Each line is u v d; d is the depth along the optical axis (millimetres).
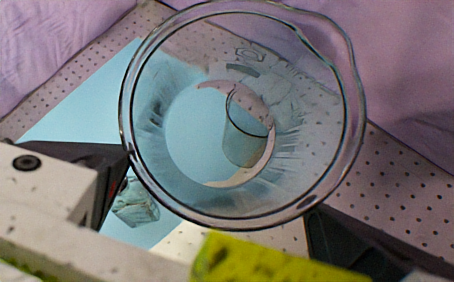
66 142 110
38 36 593
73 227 57
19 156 79
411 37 246
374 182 337
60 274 52
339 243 76
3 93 651
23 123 670
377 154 349
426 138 297
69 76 668
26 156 79
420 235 289
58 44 639
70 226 57
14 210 60
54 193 67
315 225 94
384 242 66
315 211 96
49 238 54
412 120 301
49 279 57
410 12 232
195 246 421
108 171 91
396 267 52
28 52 605
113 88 600
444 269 53
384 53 285
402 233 300
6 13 514
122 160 106
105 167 86
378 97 330
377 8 257
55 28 605
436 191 296
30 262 54
